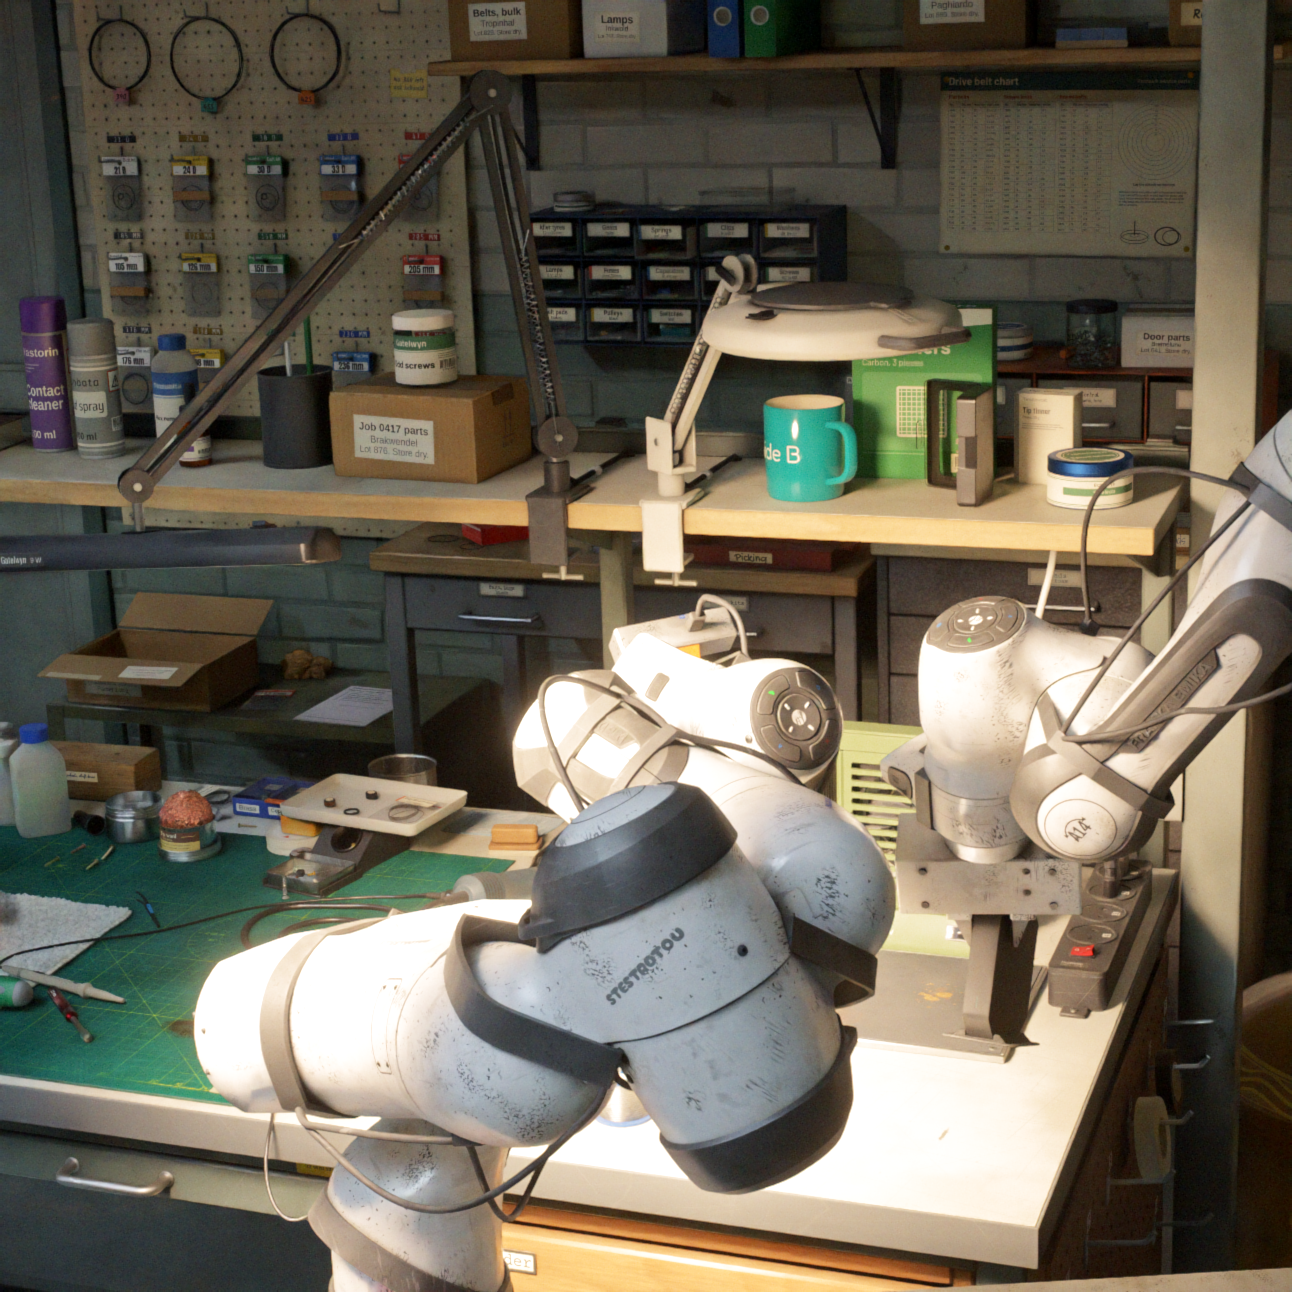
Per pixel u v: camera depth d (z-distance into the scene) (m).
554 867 1.240
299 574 4.722
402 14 4.316
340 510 2.506
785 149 4.178
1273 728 4.122
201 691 4.461
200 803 2.684
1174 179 3.973
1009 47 3.802
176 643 4.673
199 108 4.498
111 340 2.700
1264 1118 2.738
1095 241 4.042
